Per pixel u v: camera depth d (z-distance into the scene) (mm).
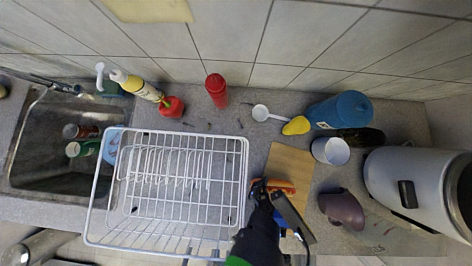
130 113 430
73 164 566
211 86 264
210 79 266
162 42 248
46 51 294
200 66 335
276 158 407
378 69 279
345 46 221
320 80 360
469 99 351
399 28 174
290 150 411
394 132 424
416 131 425
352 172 402
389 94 410
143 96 367
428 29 170
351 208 311
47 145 489
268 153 413
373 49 221
